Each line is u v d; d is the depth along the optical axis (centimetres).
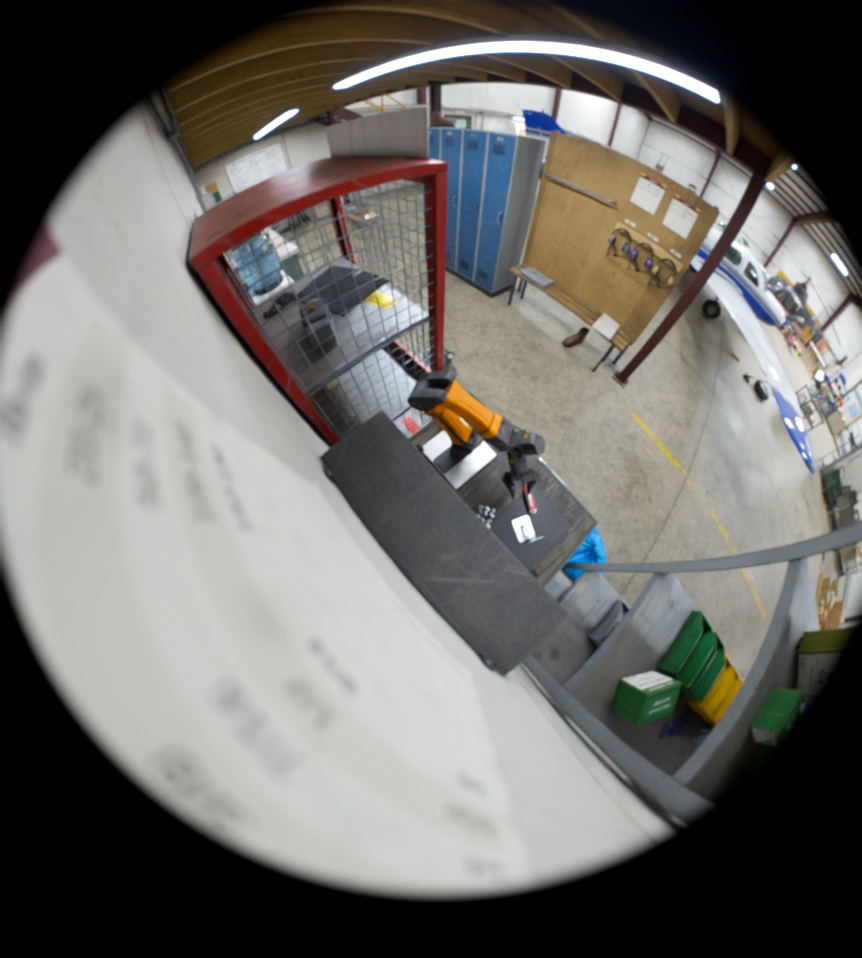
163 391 8.2
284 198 24.9
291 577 10.6
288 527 14.4
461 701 13.3
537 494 94.8
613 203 121.3
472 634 34.1
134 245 6.9
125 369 5.5
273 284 140.2
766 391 230.6
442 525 41.0
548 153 124.5
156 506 5.1
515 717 17.6
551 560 85.4
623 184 105.3
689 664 33.5
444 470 96.4
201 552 6.1
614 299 191.3
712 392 236.0
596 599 80.2
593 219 149.9
